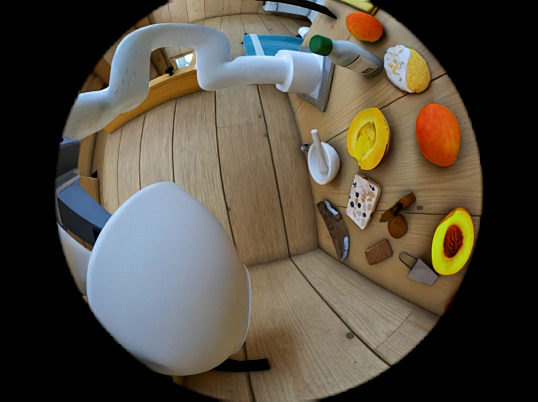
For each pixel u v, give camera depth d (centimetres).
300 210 45.3
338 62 11.3
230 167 42.0
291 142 45.6
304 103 36.7
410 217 12.5
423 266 7.8
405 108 9.5
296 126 46.1
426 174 9.1
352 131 18.6
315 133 24.4
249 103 43.5
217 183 41.2
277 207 44.0
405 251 12.8
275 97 45.3
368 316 11.5
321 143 27.3
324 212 37.1
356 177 22.9
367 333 8.1
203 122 40.7
